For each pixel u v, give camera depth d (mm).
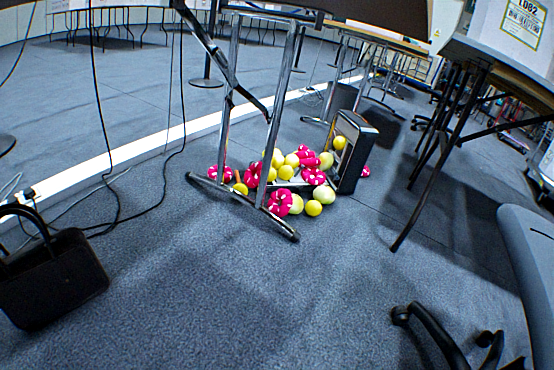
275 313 657
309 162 1100
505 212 357
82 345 466
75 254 473
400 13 245
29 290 398
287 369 536
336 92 1714
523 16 424
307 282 757
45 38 5129
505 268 922
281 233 908
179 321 587
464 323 679
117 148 1079
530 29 429
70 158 1027
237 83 633
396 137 2000
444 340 505
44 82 1882
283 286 732
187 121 1522
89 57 2852
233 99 1989
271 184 1058
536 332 181
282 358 557
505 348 587
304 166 1091
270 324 628
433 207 1231
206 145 1318
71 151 1072
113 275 643
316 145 1547
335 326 647
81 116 1385
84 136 1200
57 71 2213
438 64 5254
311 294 724
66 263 459
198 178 1012
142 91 1874
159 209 891
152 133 1334
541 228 300
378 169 1451
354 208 1101
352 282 780
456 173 1682
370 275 813
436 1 4541
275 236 892
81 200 840
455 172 1693
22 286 383
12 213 345
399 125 2321
